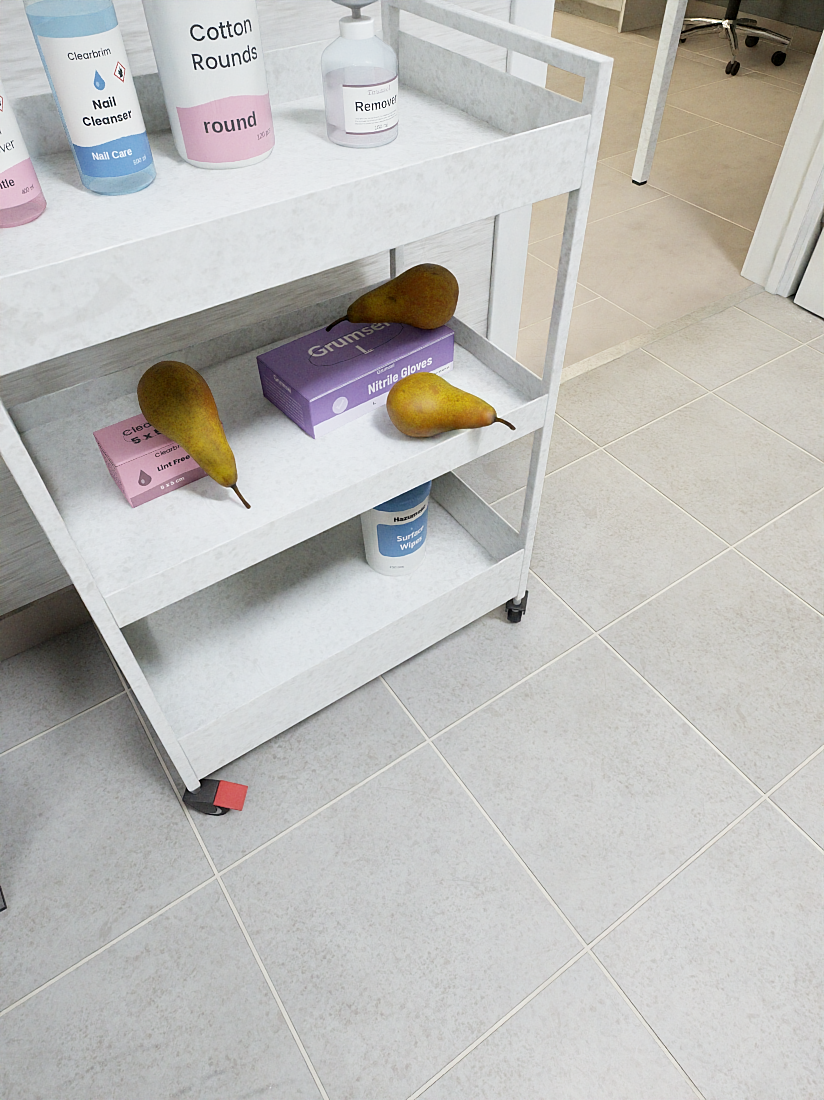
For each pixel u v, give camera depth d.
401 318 0.880
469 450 0.837
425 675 1.145
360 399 0.870
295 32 0.854
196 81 0.630
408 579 1.146
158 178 0.675
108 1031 0.833
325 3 0.853
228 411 0.897
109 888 0.937
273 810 1.003
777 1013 0.842
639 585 1.264
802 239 1.795
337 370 0.853
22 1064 0.813
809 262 1.818
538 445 0.919
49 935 0.900
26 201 0.602
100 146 0.616
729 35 3.107
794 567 1.289
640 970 0.872
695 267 2.008
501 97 0.735
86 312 0.495
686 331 1.795
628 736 1.074
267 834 0.981
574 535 1.343
